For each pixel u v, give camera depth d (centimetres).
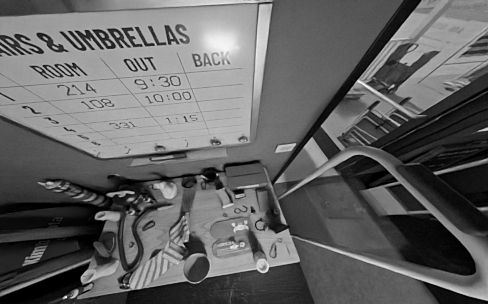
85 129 40.3
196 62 27.9
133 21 21.4
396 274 114.9
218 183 82.0
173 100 35.3
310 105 45.4
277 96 40.1
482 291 17.9
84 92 30.4
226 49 26.5
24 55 23.4
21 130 38.9
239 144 59.3
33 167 56.8
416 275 24.9
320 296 108.2
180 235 64.5
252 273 118.3
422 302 104.8
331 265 119.6
